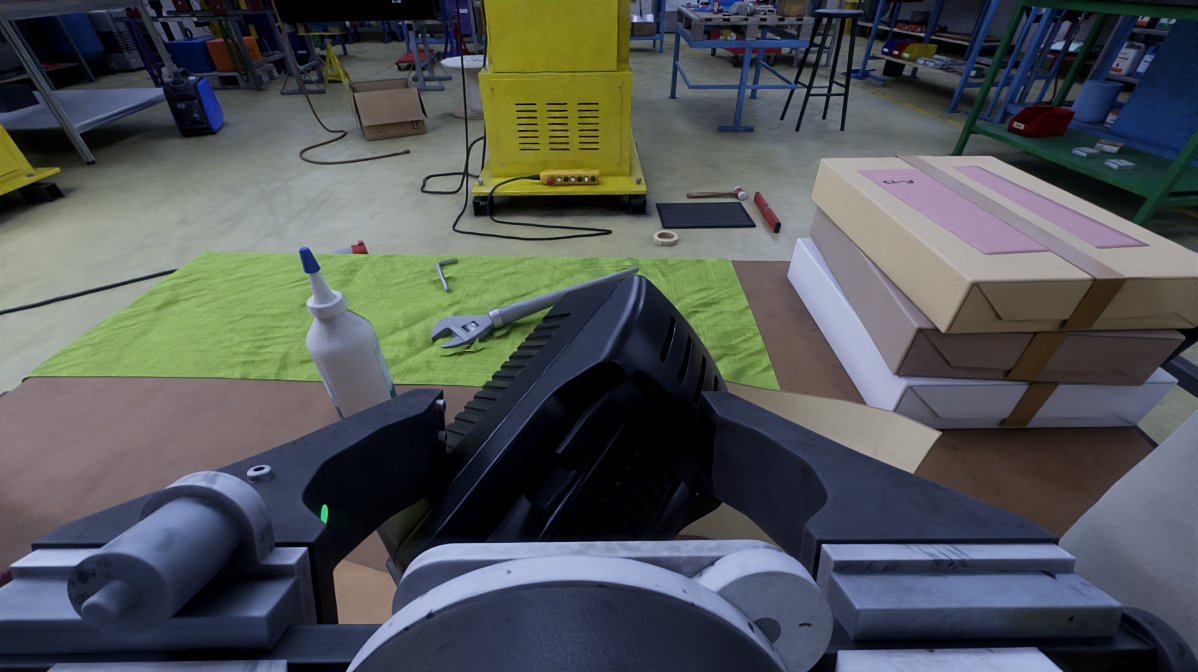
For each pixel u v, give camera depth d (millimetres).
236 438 477
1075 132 2907
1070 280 376
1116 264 391
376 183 2876
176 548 62
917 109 4211
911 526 85
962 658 68
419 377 544
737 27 3755
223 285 704
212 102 3811
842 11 3374
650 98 4623
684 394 157
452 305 659
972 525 85
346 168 3091
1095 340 408
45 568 71
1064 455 454
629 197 2546
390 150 3384
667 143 3472
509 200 2656
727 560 57
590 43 2201
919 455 269
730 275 717
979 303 386
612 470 145
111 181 2932
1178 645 70
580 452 138
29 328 1744
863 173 561
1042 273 381
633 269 656
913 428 270
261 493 90
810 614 55
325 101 4613
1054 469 442
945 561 78
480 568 57
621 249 2194
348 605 351
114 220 2481
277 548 76
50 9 2975
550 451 141
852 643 70
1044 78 3740
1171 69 2641
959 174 557
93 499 424
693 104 4416
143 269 2078
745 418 134
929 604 71
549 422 141
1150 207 2161
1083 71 5389
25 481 439
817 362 562
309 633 70
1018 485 429
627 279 170
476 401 176
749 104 4402
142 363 567
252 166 3134
